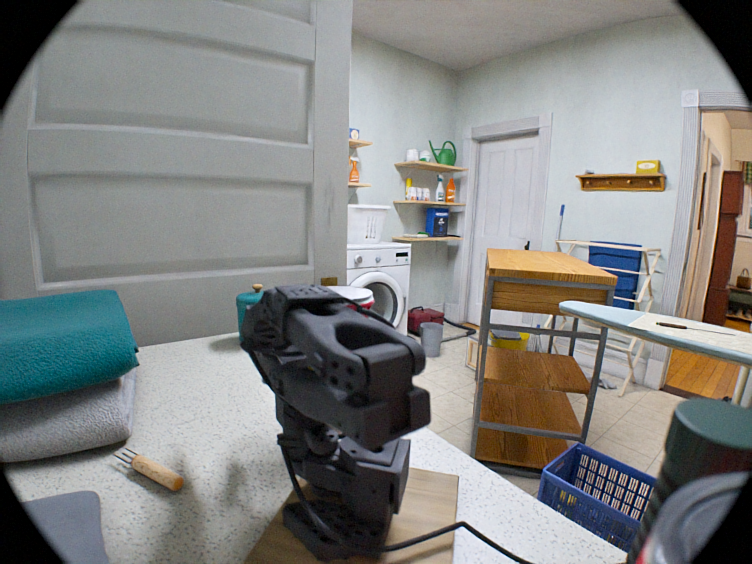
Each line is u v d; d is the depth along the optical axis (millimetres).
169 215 821
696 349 878
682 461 123
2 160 595
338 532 264
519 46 3008
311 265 1059
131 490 327
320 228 1050
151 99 749
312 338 226
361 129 3148
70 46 625
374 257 2452
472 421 2034
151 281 820
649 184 2409
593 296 1426
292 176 973
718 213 4039
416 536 281
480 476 377
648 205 2448
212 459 387
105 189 734
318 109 978
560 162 2955
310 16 920
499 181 3597
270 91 899
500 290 1527
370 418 193
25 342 366
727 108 1935
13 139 600
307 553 261
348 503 288
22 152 618
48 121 643
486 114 3490
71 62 636
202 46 789
